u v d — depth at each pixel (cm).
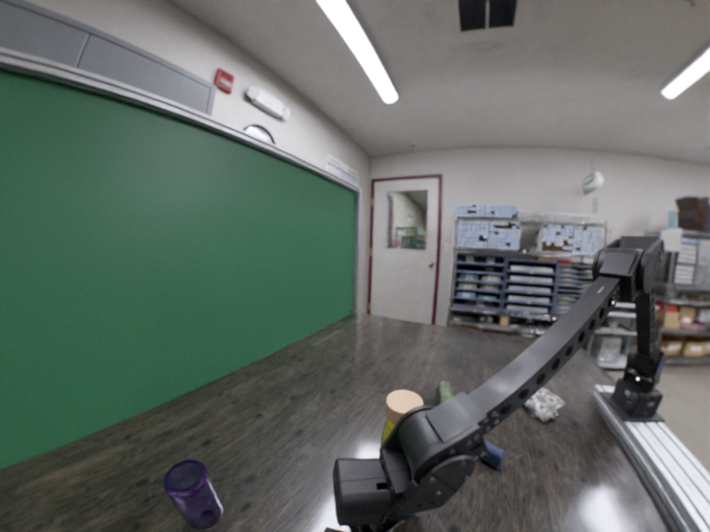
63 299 24.8
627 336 159.2
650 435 23.6
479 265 231.9
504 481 29.0
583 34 63.0
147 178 39.0
